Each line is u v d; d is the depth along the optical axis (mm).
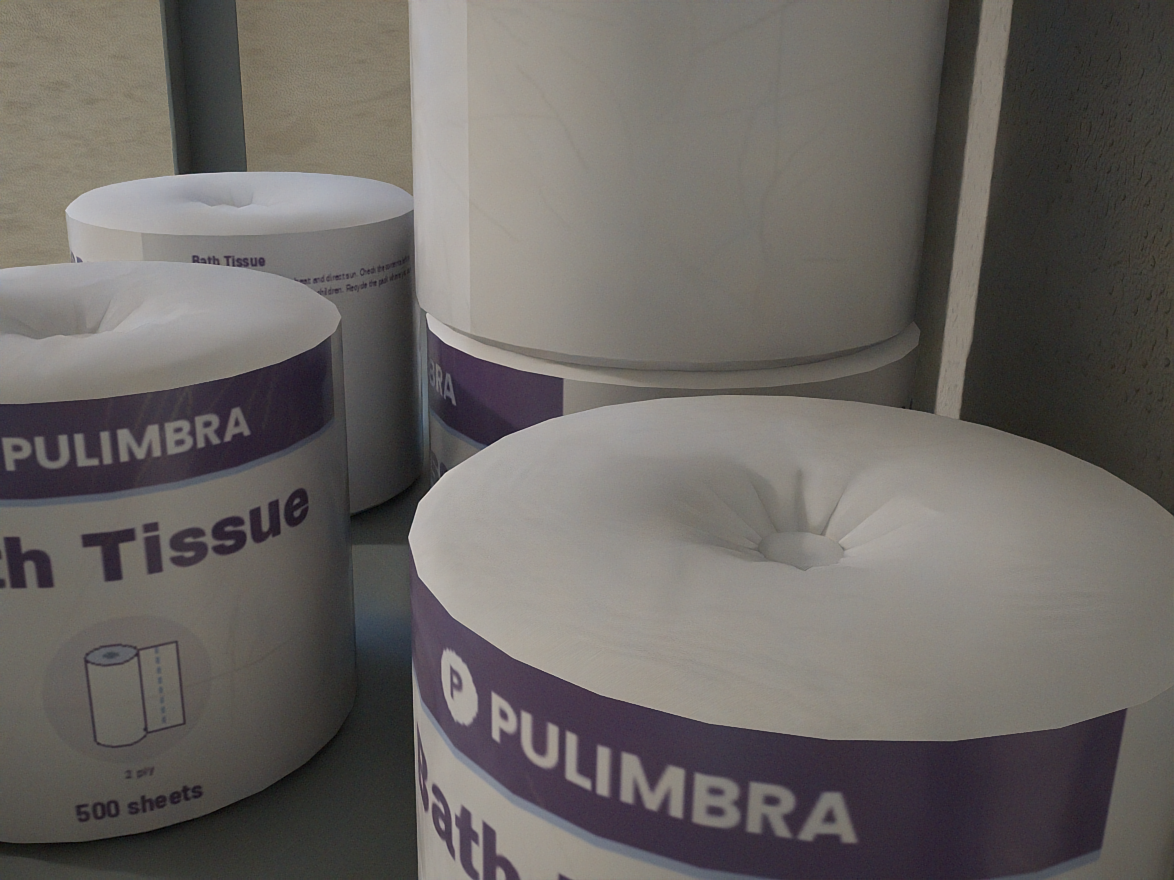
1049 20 310
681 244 244
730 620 158
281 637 285
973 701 142
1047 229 311
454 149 260
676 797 146
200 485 259
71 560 252
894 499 201
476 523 184
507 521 185
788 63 235
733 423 228
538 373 264
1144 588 168
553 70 239
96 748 266
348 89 803
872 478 206
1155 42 259
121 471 249
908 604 164
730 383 257
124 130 804
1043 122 314
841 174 248
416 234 290
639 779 148
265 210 419
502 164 251
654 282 247
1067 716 143
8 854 272
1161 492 257
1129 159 270
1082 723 143
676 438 219
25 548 249
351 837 280
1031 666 148
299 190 460
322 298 310
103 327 302
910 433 225
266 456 270
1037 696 144
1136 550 179
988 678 146
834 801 142
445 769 175
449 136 261
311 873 268
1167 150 255
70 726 263
